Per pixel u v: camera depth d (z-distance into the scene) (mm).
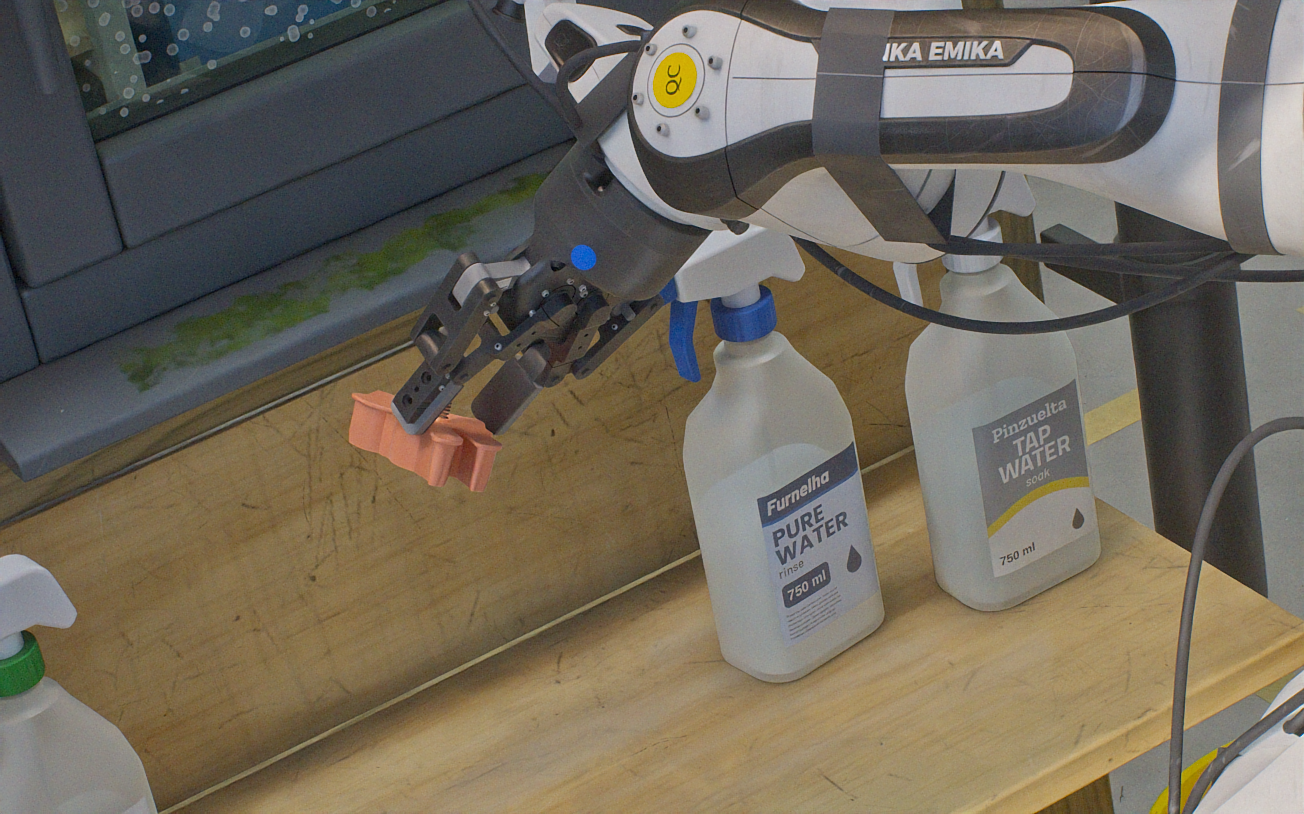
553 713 2022
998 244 1492
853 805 1896
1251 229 1355
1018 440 1984
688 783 1940
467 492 2040
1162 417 2192
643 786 1945
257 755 2027
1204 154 1342
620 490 2097
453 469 1706
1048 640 1996
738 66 1435
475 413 1736
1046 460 2001
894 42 1399
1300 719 1432
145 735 1982
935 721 1949
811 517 1971
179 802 2010
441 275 1895
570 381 2050
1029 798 1892
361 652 2040
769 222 1486
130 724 1974
